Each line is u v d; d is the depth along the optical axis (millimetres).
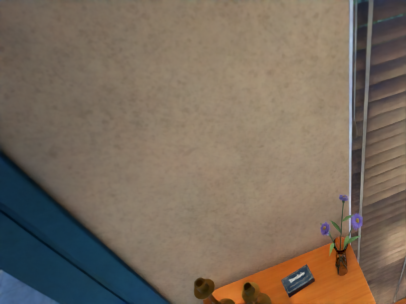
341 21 558
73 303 767
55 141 510
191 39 486
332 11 541
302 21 532
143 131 551
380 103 903
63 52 438
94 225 643
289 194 803
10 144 488
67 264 681
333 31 564
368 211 1230
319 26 548
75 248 646
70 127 504
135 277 771
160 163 604
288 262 1008
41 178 541
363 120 888
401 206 1344
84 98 485
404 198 1309
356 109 887
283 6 505
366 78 796
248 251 899
